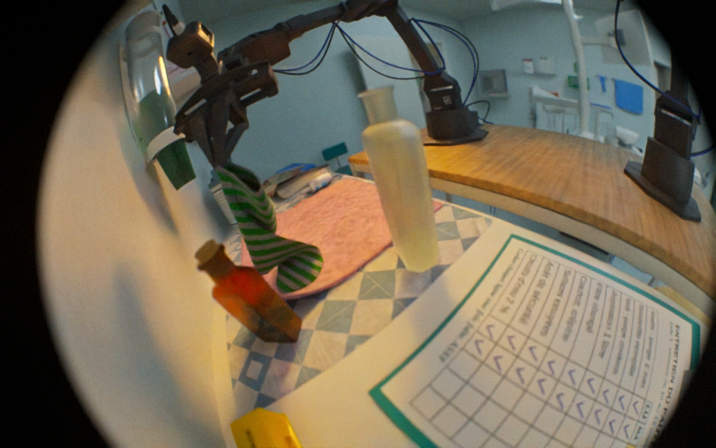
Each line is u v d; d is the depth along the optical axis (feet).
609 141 1.866
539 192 0.684
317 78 6.018
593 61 3.900
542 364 0.318
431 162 1.245
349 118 7.432
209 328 0.678
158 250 0.556
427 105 15.749
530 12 4.673
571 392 0.225
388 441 0.300
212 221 1.505
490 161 1.047
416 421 0.321
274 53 0.712
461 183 1.031
